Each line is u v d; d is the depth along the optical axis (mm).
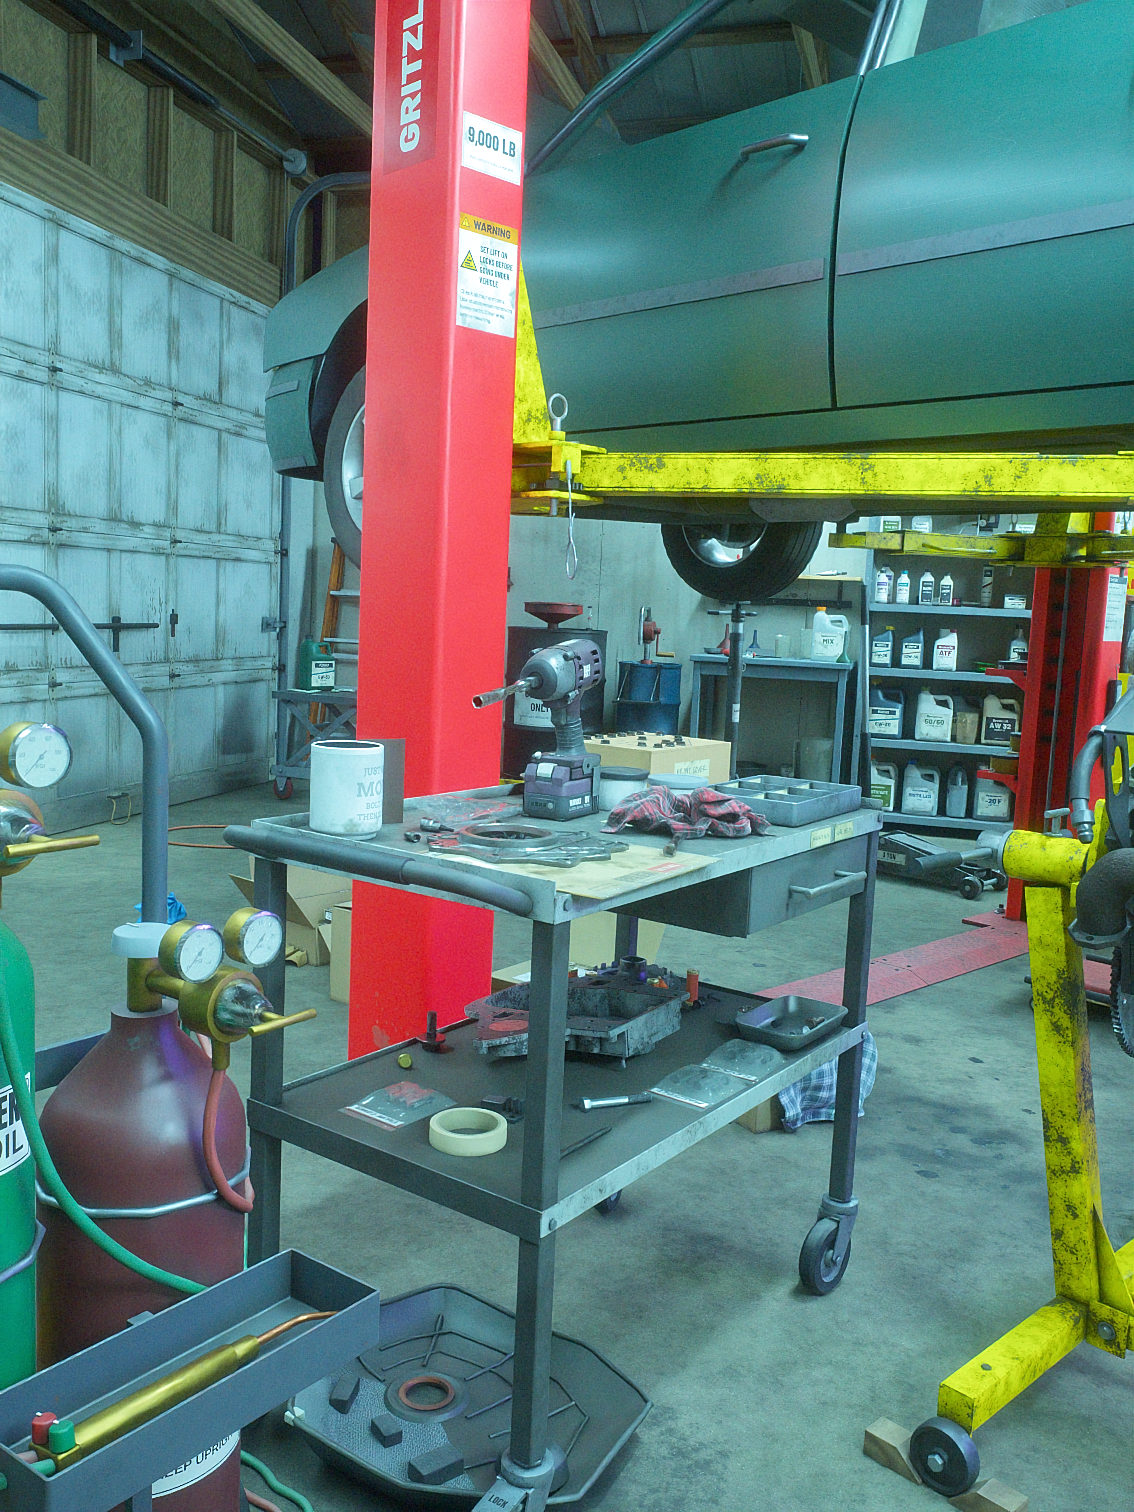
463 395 2532
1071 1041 1949
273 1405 1030
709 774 2235
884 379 2576
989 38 2417
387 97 2587
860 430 2649
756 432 2834
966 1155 2798
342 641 7899
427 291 2526
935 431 2531
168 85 6342
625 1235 2374
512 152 2547
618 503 3890
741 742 7516
